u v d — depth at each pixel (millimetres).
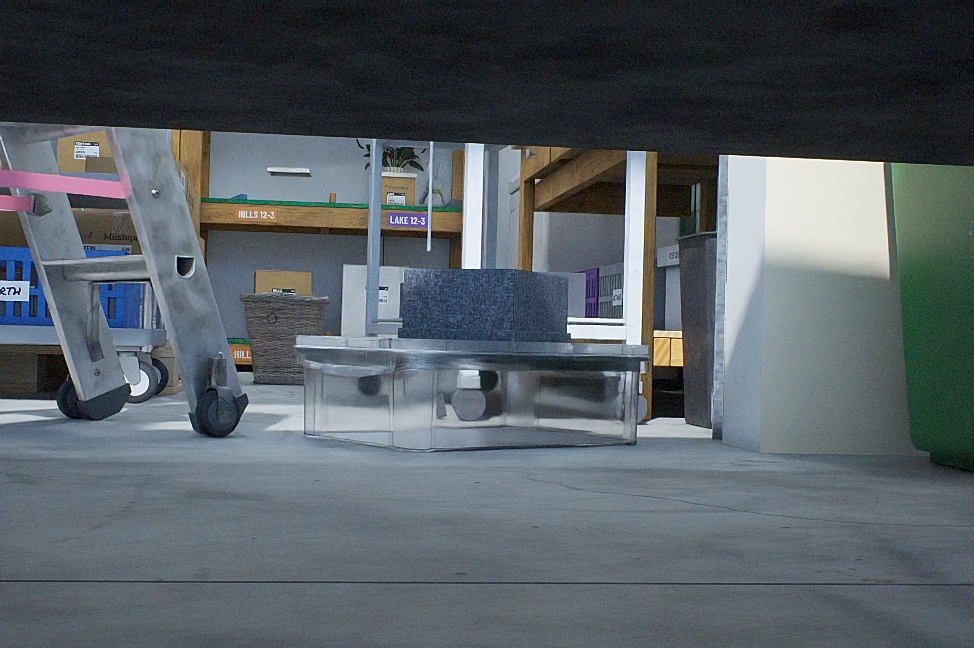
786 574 1014
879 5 268
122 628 770
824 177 2181
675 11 277
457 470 1741
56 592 869
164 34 312
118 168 2113
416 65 340
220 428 2167
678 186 4756
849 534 1242
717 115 401
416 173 6311
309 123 438
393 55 328
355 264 6270
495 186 3985
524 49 318
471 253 2713
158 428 2338
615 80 352
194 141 5690
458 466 1796
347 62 338
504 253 6360
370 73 352
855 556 1111
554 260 4907
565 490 1543
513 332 2081
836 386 2180
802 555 1109
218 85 375
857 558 1101
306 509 1313
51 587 885
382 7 281
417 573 975
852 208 2187
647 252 2993
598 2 272
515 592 912
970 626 841
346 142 6271
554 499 1452
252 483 1527
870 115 394
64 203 2446
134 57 339
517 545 1121
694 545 1148
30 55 340
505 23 292
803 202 2176
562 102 387
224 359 2174
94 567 963
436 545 1109
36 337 3021
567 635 783
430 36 307
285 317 4419
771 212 2169
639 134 442
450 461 1865
